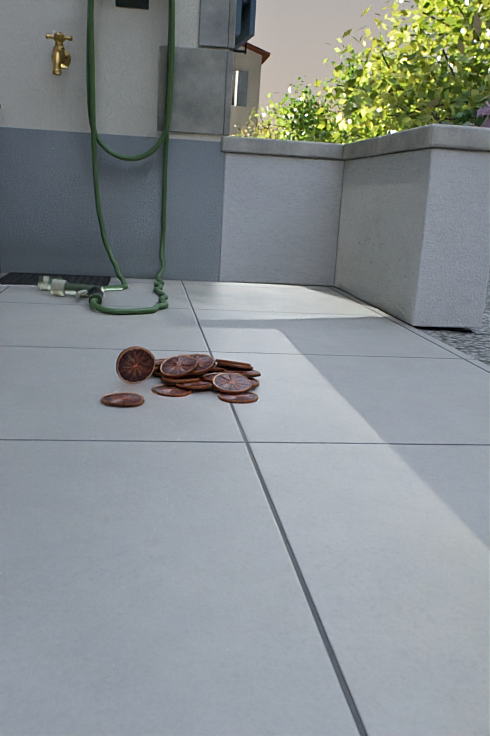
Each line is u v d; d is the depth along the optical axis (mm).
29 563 558
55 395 1007
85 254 2342
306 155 2344
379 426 953
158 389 1056
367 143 2094
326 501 705
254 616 505
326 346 1454
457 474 797
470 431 954
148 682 431
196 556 584
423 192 1703
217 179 2339
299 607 520
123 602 513
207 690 427
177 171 2317
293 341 1485
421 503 714
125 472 748
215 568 567
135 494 696
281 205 2386
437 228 1702
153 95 2254
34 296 1877
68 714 401
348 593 542
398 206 1868
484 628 507
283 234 2409
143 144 2285
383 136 1956
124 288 2093
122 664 446
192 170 2323
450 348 1509
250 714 410
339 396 1088
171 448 826
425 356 1414
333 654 468
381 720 411
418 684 444
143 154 2196
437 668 460
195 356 1140
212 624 493
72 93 2222
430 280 1730
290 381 1160
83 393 1025
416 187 1747
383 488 746
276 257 2425
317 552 602
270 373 1204
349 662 461
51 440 829
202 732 394
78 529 618
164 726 397
